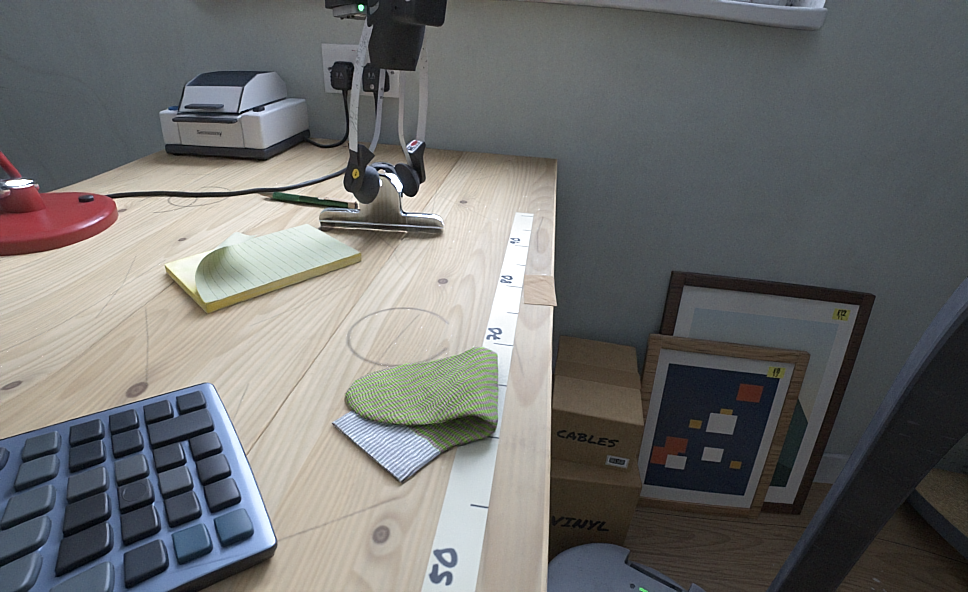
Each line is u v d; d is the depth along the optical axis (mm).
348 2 475
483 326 418
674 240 993
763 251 978
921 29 771
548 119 915
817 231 942
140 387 332
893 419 377
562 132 923
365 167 509
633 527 1112
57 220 525
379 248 545
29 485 240
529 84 891
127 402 318
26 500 231
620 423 863
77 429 269
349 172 515
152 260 493
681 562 1038
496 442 305
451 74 901
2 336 372
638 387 940
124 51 955
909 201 888
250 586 220
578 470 915
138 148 1055
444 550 243
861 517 420
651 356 1046
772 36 795
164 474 250
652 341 1036
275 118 819
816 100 831
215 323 404
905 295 975
